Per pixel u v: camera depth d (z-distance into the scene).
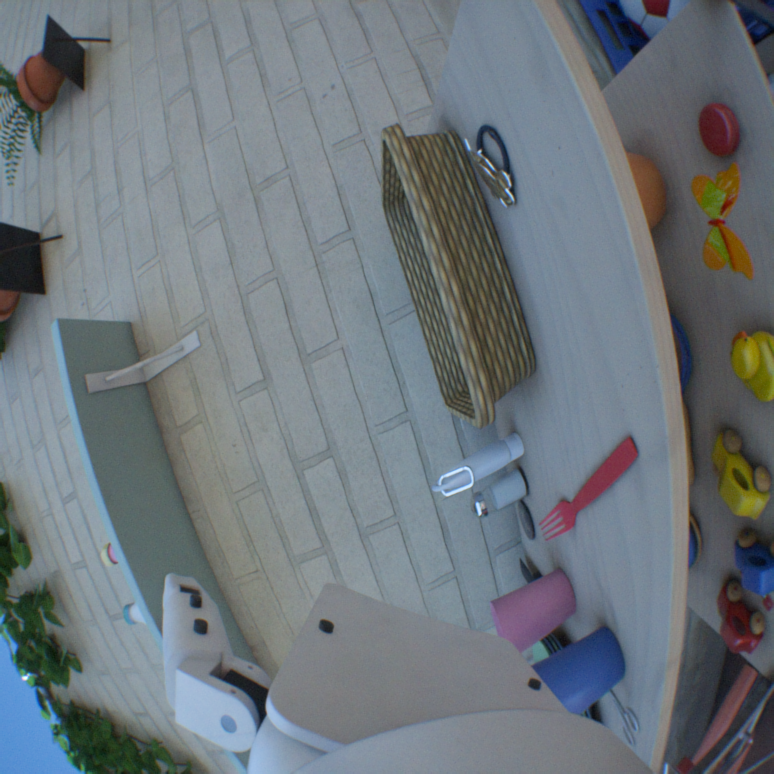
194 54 0.511
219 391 0.572
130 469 0.462
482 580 0.609
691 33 0.202
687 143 0.294
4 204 0.515
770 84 0.205
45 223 0.529
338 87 0.529
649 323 0.158
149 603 0.405
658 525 0.184
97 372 0.435
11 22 0.430
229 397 0.573
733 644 0.297
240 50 0.515
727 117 0.198
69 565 0.601
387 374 0.574
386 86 0.530
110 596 0.608
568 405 0.291
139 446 0.501
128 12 0.486
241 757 0.435
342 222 0.551
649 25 0.383
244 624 0.612
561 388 0.296
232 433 0.578
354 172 0.544
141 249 0.546
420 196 0.311
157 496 0.511
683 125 0.288
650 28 0.387
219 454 0.581
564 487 0.344
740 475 0.311
